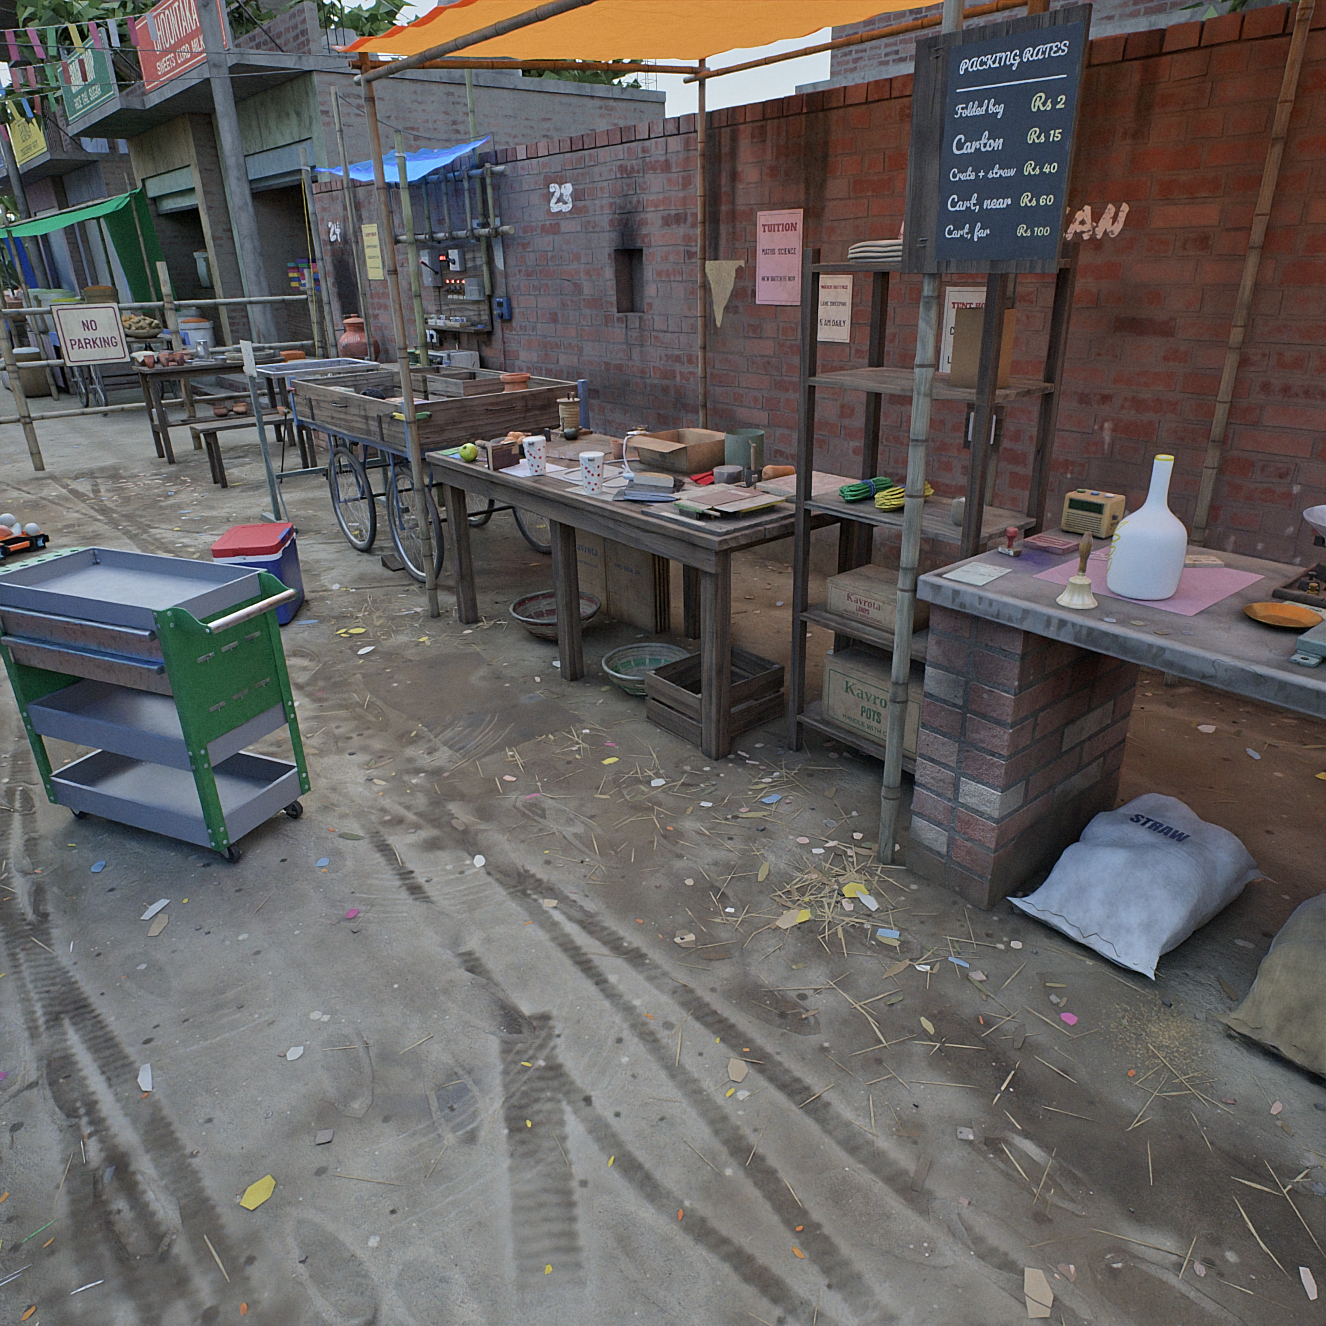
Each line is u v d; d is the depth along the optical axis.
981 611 2.137
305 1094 1.929
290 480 7.360
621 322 5.633
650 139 5.056
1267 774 2.986
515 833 2.788
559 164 5.689
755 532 2.869
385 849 2.724
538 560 5.271
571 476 3.609
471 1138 1.821
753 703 3.323
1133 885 2.206
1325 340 2.974
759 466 3.563
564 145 5.607
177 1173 1.769
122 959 2.317
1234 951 2.250
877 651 3.042
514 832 2.793
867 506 2.777
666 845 2.706
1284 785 2.924
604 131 5.304
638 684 3.513
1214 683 1.781
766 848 2.680
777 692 3.397
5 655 2.668
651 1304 1.529
